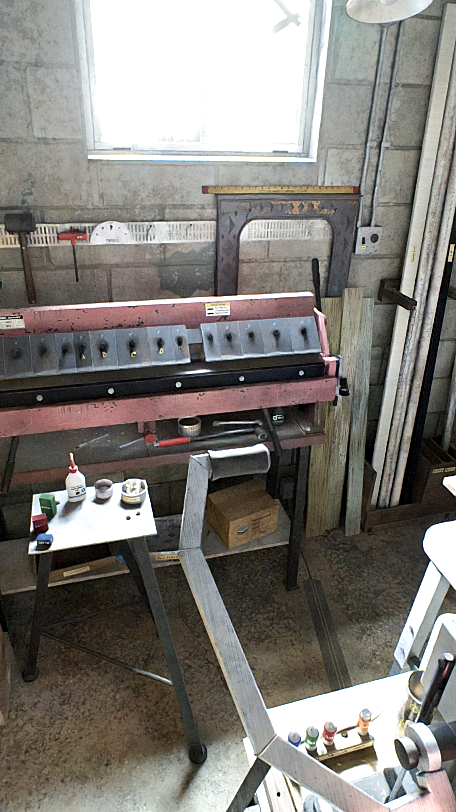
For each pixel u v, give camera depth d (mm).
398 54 1747
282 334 1739
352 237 2014
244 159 1812
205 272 1961
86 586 2222
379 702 999
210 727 1718
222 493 2203
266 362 1754
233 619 2097
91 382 1585
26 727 1698
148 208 1798
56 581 1948
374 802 539
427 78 1829
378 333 2308
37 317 1588
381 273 2165
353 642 2019
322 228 1984
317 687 1852
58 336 1573
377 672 1909
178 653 1956
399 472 2505
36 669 1860
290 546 2162
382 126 1871
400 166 1961
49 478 1697
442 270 2093
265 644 2000
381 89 1807
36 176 1657
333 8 1652
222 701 1797
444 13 1729
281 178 1866
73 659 1920
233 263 1941
